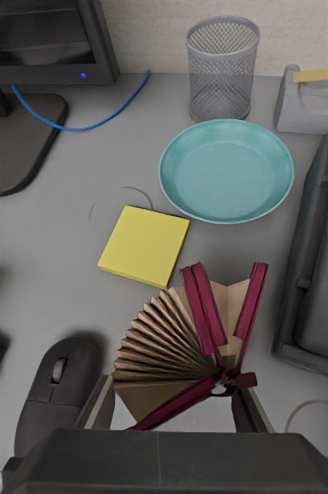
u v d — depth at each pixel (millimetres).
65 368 233
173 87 426
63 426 208
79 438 99
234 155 346
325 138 255
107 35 235
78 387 224
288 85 318
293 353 214
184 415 235
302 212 271
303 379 235
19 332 284
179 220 308
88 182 362
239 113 380
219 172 337
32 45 245
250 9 369
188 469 88
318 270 203
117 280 297
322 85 343
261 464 89
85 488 82
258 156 341
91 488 82
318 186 246
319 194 243
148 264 289
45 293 300
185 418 234
